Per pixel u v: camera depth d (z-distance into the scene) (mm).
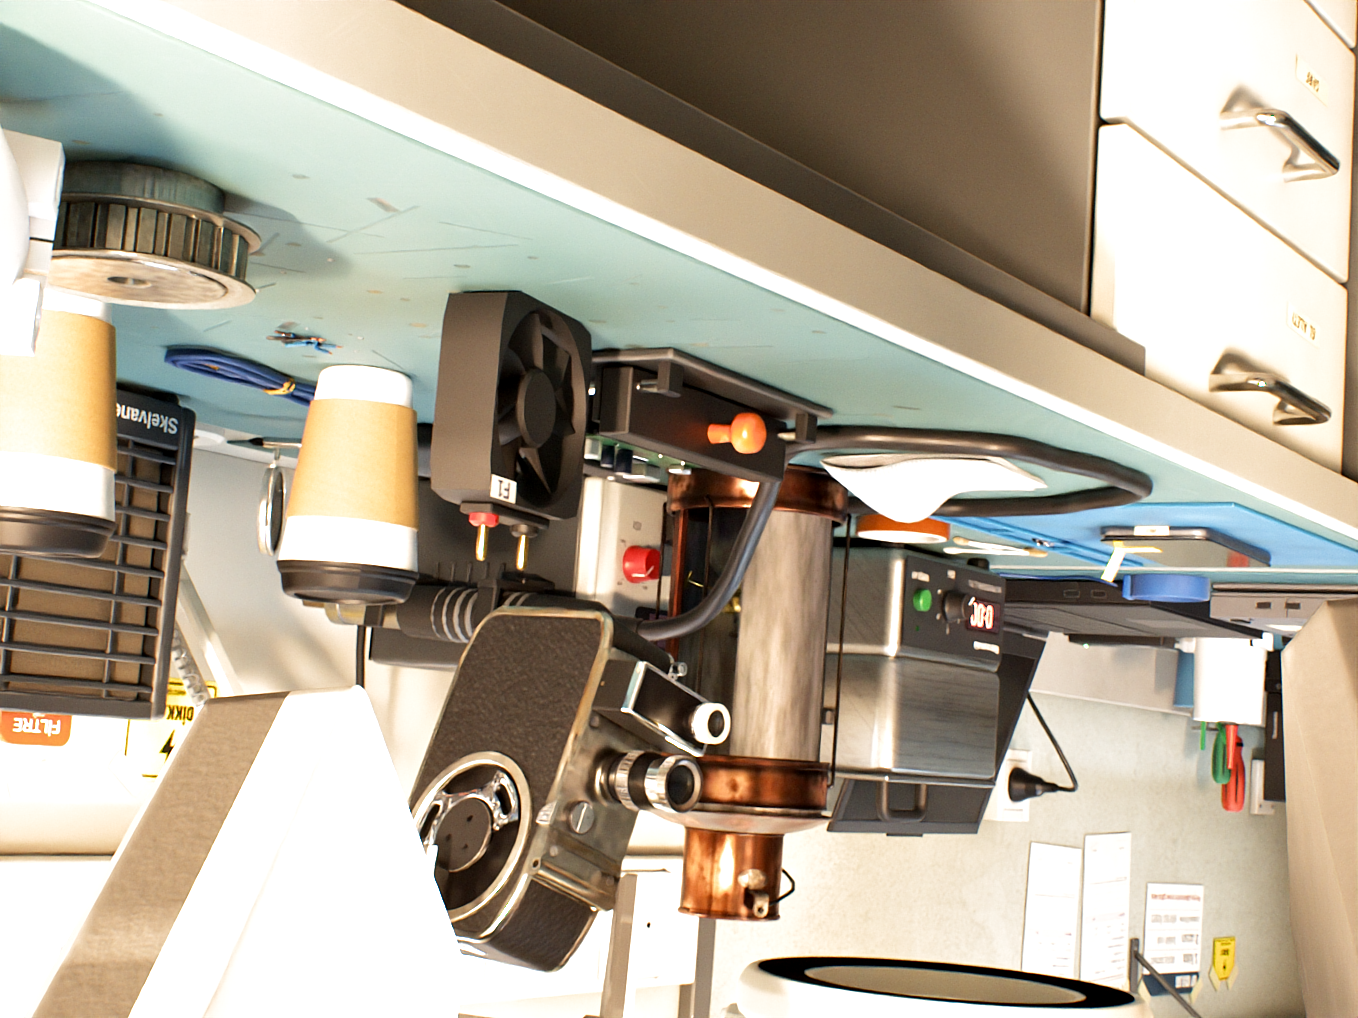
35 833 1214
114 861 86
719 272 721
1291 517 1246
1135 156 1152
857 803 1957
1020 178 1172
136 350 965
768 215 723
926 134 1212
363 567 935
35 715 1010
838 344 829
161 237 626
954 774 1551
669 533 1286
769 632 1164
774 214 726
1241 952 3029
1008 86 1185
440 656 1298
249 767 89
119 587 1055
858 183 1234
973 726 1573
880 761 1474
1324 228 1435
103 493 785
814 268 748
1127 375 990
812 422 975
